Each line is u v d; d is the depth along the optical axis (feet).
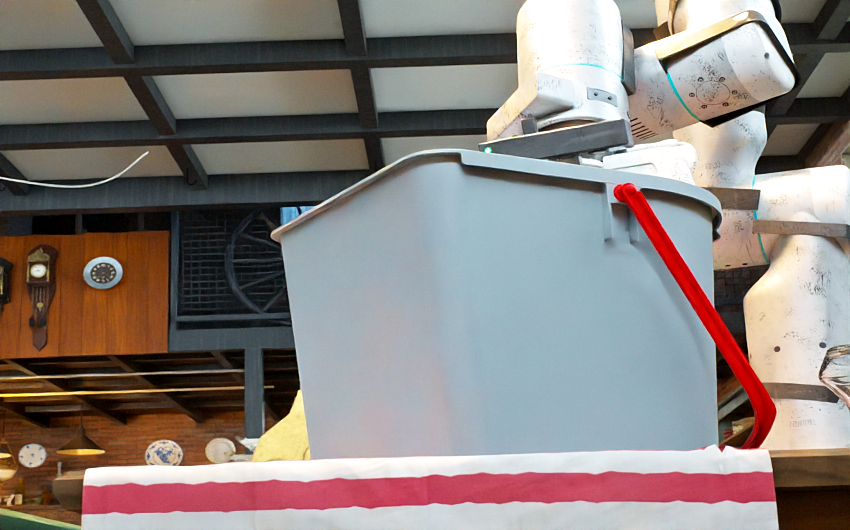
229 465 3.213
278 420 39.784
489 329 3.481
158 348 28.938
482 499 3.154
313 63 20.745
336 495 3.158
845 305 5.285
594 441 3.548
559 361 3.554
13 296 29.311
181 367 32.253
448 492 3.160
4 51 20.807
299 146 25.536
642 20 20.480
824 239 5.323
